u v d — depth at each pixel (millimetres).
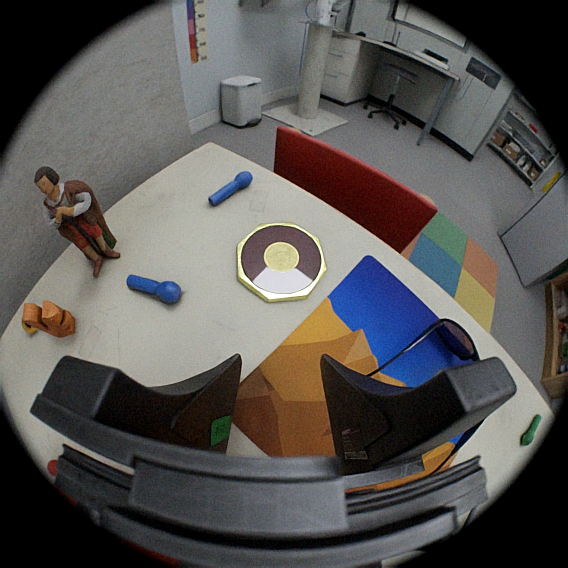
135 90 212
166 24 151
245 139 1240
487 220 1171
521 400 181
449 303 244
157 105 263
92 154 230
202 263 242
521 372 201
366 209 346
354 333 218
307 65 1036
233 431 171
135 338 199
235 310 222
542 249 751
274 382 193
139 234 253
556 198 567
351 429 77
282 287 228
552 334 725
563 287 817
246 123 1293
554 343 681
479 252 1003
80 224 168
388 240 365
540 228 743
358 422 71
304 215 283
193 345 203
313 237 258
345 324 222
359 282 244
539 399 177
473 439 165
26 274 218
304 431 174
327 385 121
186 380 82
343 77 1393
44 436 124
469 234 1064
